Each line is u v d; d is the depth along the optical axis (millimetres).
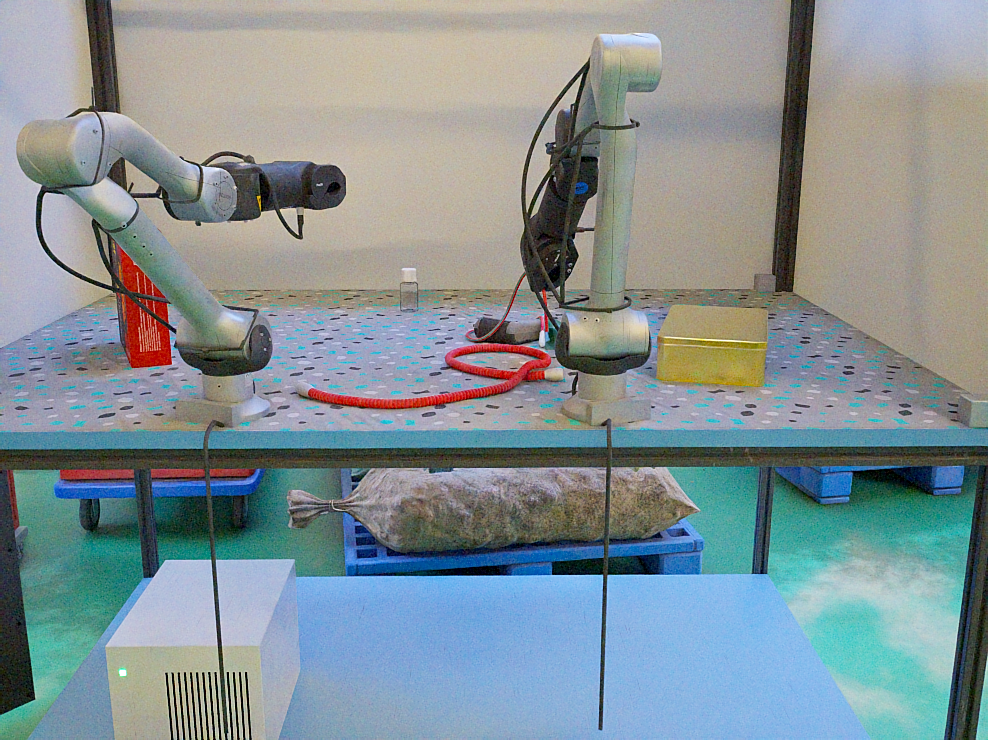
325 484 3633
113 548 3098
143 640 1646
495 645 2098
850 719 1844
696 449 1295
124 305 1580
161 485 3100
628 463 1298
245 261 2259
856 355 1668
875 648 2527
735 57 2167
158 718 1662
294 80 2164
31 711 2256
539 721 1837
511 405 1381
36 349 1701
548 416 1331
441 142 2201
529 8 2135
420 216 2240
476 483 2674
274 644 1750
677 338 1488
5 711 2136
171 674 1642
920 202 1606
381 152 2204
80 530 3231
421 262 2266
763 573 2425
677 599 2298
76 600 2768
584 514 2719
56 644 2540
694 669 2009
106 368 1576
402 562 2675
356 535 2831
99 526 3262
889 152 1726
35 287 1844
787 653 2069
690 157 2218
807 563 3003
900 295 1683
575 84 2175
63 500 3480
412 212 2238
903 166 1670
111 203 1084
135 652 1631
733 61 2169
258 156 2202
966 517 3346
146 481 2342
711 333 1517
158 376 1529
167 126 2184
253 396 1341
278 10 2128
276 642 1767
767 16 2147
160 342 1584
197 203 1206
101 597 2786
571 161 1404
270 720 1714
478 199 2233
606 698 1909
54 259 1182
